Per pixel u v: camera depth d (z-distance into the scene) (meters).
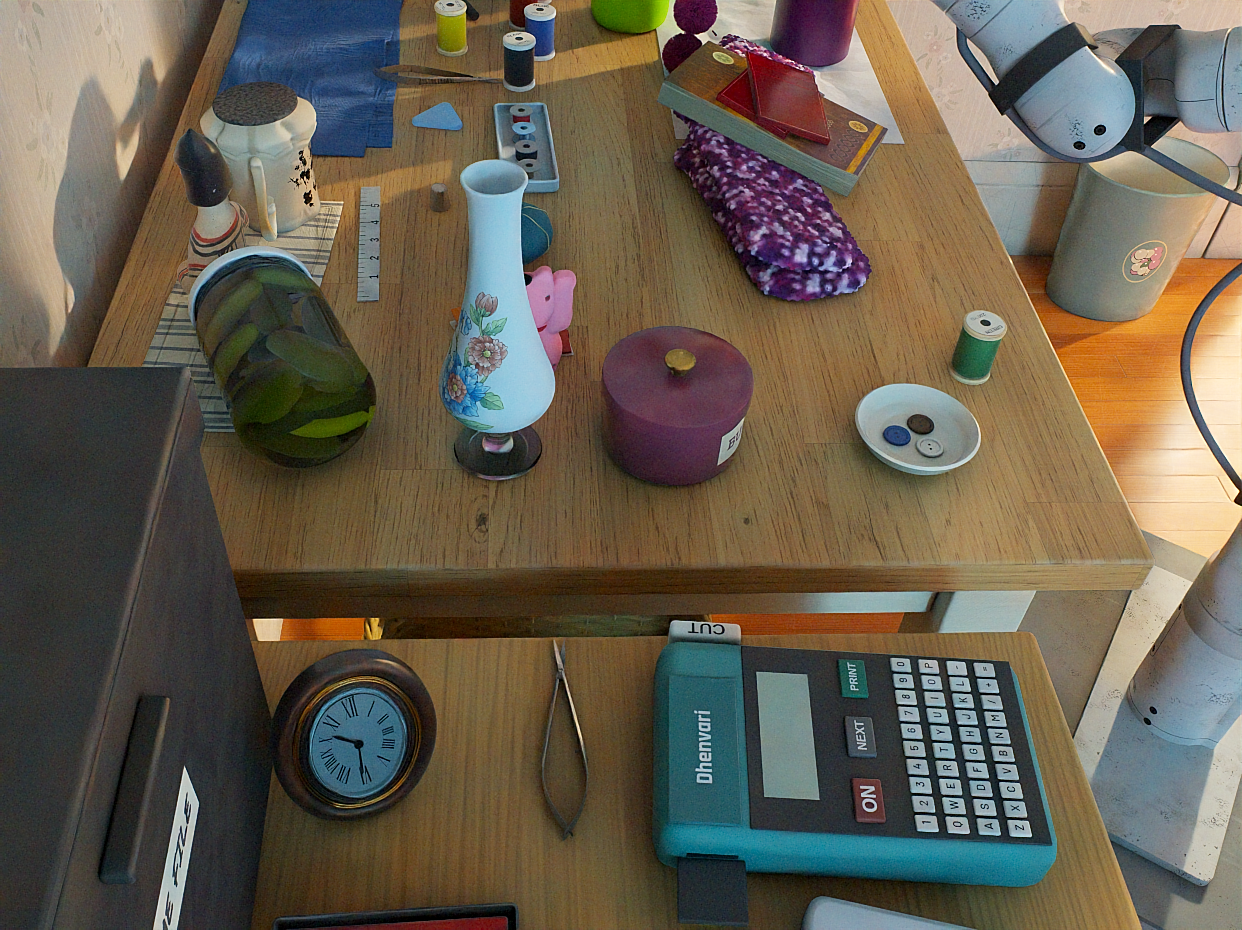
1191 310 2.173
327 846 0.577
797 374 0.861
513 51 1.094
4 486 0.397
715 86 0.986
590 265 0.938
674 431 0.735
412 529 0.739
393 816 0.590
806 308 0.915
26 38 0.800
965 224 1.007
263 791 0.578
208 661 0.473
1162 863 1.082
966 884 0.581
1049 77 0.844
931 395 0.829
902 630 0.944
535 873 0.573
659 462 0.760
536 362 0.720
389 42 1.173
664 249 0.958
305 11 1.206
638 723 0.634
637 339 0.785
